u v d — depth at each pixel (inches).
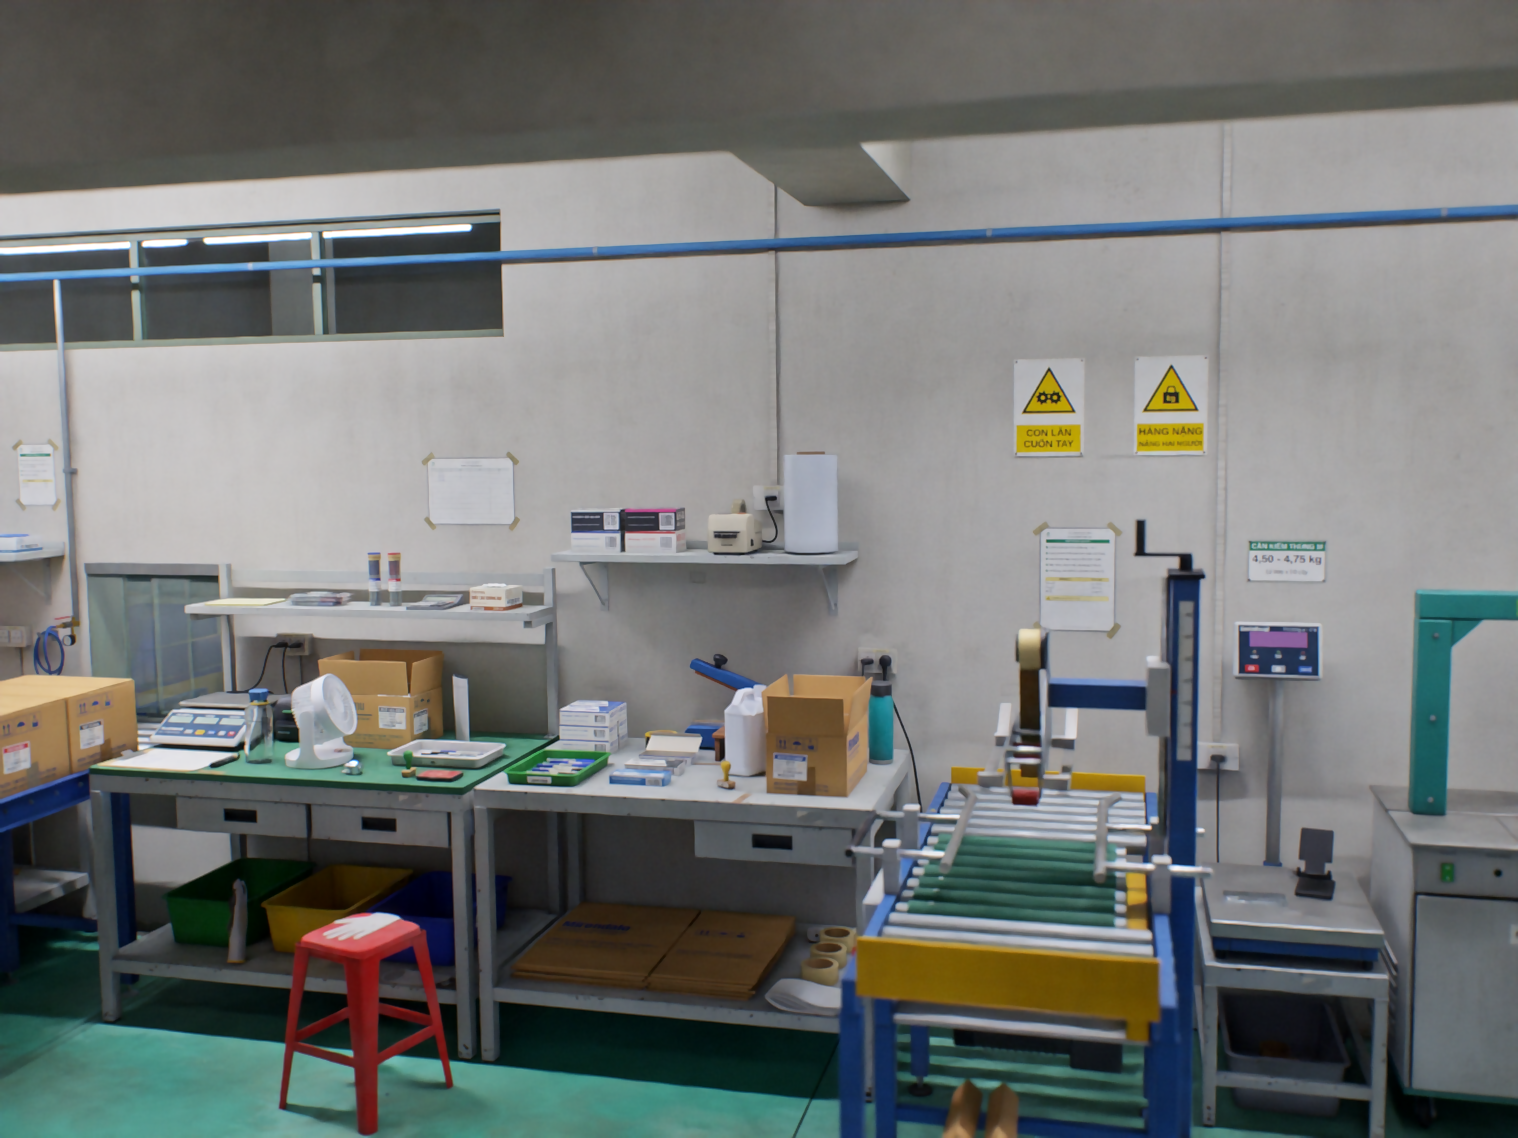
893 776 156.65
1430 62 74.02
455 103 87.40
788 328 169.49
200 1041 162.67
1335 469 156.03
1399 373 153.56
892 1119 125.29
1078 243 160.47
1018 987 104.29
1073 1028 121.97
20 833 203.50
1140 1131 120.82
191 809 162.64
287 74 89.98
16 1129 142.32
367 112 88.88
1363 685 157.37
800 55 81.97
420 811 155.47
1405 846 137.34
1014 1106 124.45
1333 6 74.90
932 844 144.36
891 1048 124.71
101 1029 166.30
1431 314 152.26
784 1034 162.76
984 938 115.34
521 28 85.92
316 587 188.19
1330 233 153.97
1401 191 151.88
